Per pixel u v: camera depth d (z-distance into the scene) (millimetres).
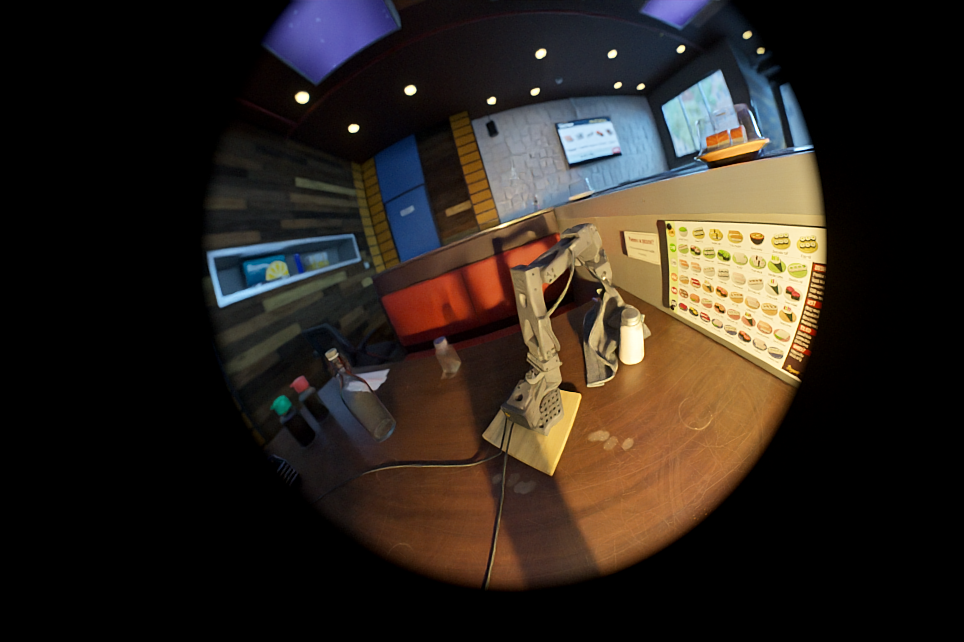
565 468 149
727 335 168
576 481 126
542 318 225
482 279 1020
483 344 533
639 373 244
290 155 978
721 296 184
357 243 2085
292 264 1141
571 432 201
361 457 168
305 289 1072
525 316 261
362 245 2188
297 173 1101
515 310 1064
